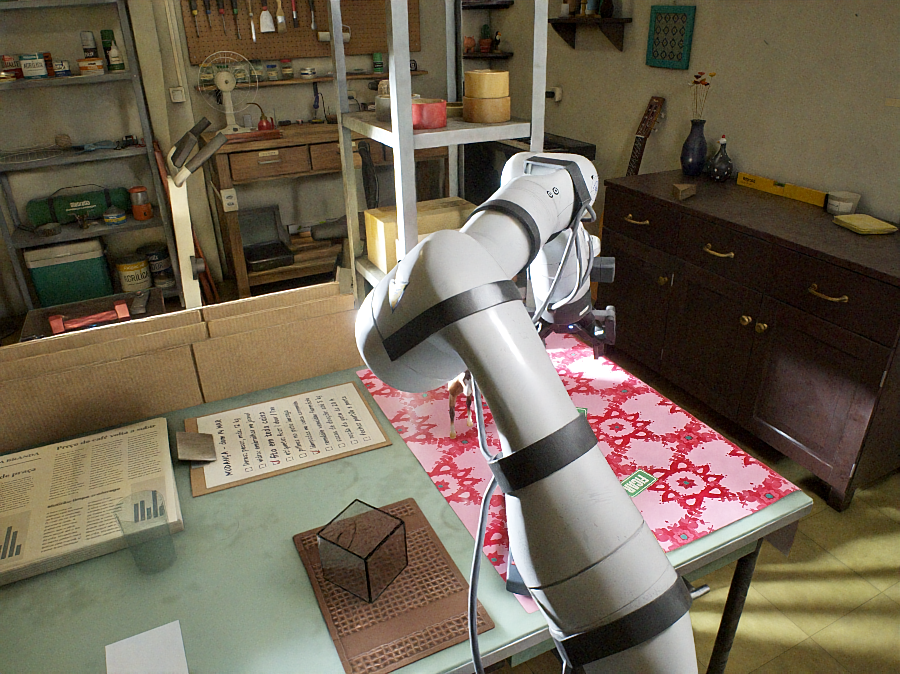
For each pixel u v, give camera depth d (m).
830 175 2.214
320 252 3.701
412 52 3.903
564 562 0.391
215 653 0.713
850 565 1.780
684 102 2.748
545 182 0.631
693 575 0.903
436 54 3.973
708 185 2.507
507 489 0.409
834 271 1.784
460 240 0.439
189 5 3.275
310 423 1.118
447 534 0.876
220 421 1.129
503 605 0.766
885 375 1.717
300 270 3.638
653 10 2.758
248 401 1.195
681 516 0.891
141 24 3.173
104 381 1.084
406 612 0.757
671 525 0.876
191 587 0.800
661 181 2.578
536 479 0.395
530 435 0.402
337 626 0.741
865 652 1.528
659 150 2.950
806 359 1.933
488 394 0.407
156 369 1.116
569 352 1.332
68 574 0.819
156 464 0.992
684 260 2.321
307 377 1.267
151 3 3.155
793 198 2.307
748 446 2.297
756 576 1.762
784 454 2.084
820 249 1.815
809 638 1.574
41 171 3.303
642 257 2.519
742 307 2.127
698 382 2.387
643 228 2.476
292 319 1.205
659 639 0.379
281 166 3.331
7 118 3.141
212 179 3.631
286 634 0.735
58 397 1.062
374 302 0.451
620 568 0.386
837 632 1.585
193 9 3.250
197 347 1.129
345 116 1.461
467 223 0.580
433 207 1.587
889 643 1.546
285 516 0.915
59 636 0.733
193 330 1.128
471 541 0.863
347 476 0.993
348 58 3.756
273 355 1.206
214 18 3.351
